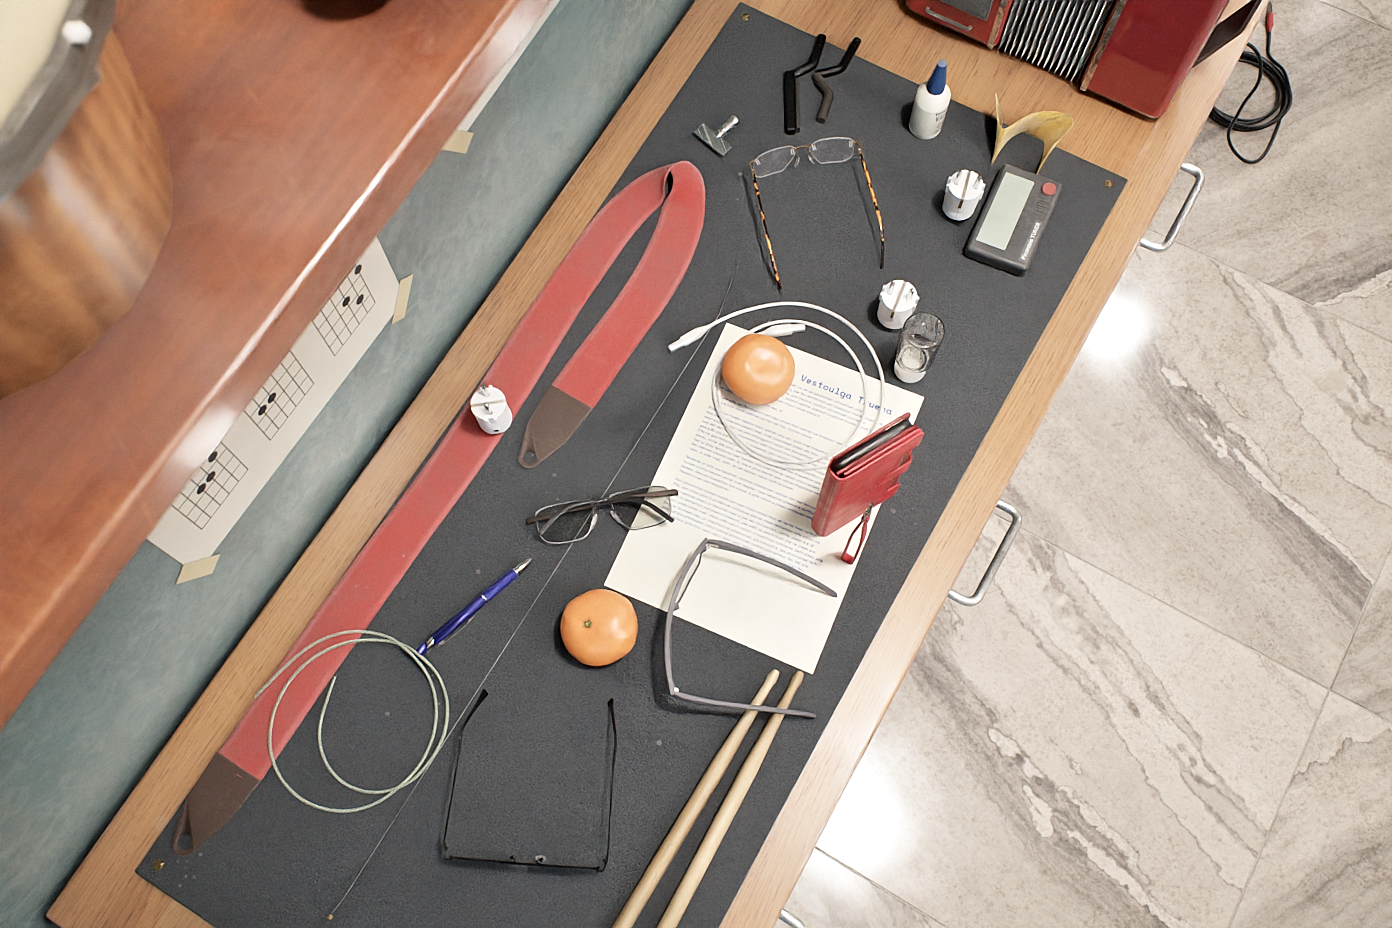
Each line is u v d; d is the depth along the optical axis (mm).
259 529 1099
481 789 1101
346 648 1145
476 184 1143
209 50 499
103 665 983
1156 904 1810
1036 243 1247
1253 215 2177
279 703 1130
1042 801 1861
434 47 496
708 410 1214
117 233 434
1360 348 2089
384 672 1137
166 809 1106
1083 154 1303
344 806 1099
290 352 996
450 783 1103
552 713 1121
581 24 1177
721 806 1081
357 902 1073
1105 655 1930
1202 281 2137
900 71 1343
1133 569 1974
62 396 450
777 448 1199
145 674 1048
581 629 1101
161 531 959
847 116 1322
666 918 1049
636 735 1112
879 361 1227
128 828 1102
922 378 1220
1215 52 1340
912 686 1921
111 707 1025
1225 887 1816
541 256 1281
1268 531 1989
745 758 1103
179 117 488
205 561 1040
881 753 1889
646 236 1281
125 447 443
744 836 1082
